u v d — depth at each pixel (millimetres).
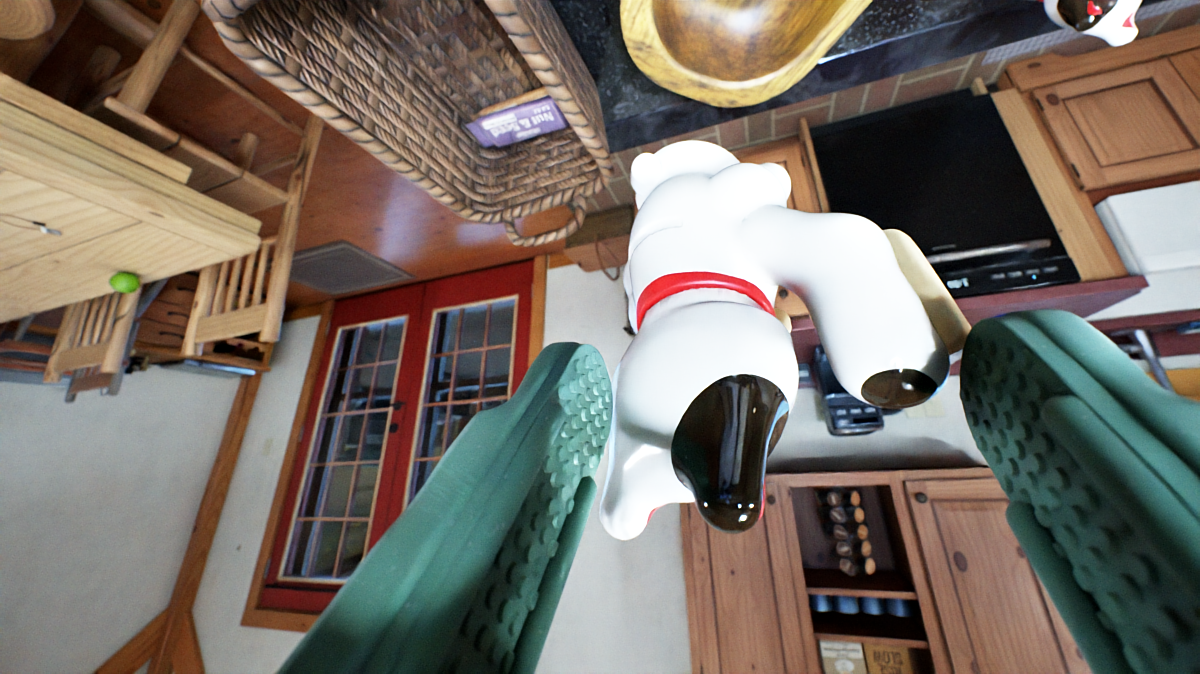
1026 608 1167
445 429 2418
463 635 51
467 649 51
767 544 1427
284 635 2292
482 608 55
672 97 447
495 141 449
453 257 2588
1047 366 54
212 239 971
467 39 370
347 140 1652
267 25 282
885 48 402
